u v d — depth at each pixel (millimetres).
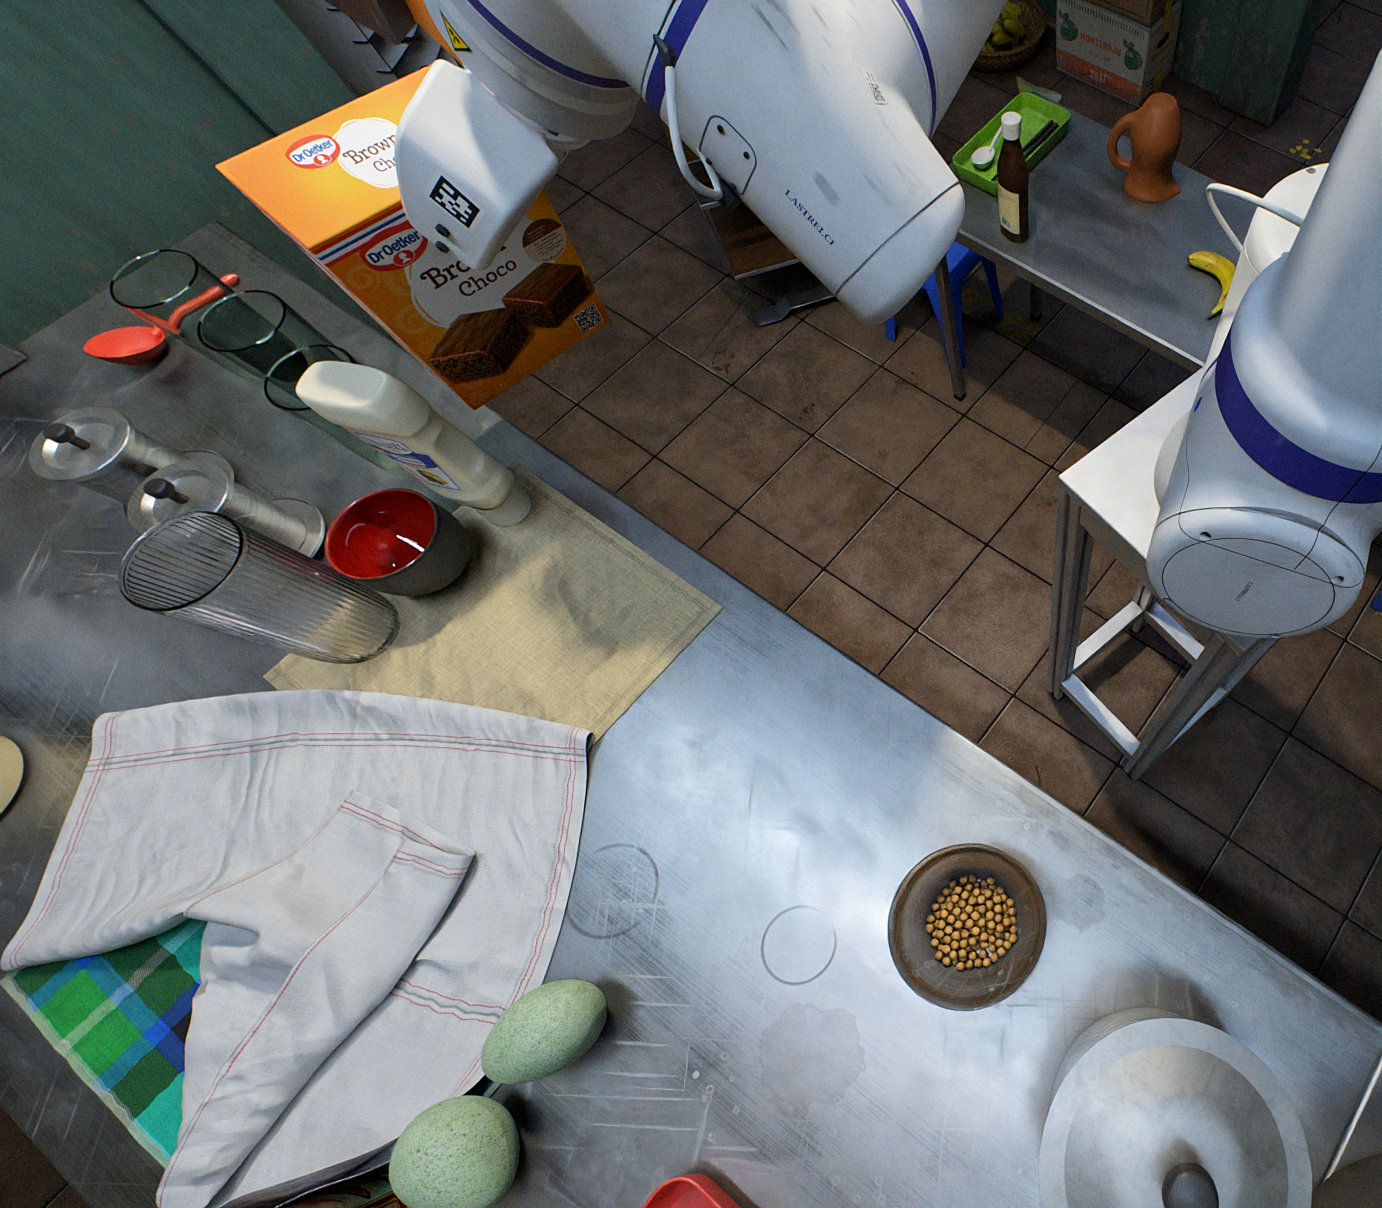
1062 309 1794
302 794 485
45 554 552
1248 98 2007
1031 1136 433
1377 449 317
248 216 1413
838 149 304
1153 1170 335
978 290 1809
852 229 327
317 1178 384
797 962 464
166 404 602
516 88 316
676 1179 401
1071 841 494
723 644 539
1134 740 1267
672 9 262
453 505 575
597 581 553
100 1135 423
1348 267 266
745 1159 426
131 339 611
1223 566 428
